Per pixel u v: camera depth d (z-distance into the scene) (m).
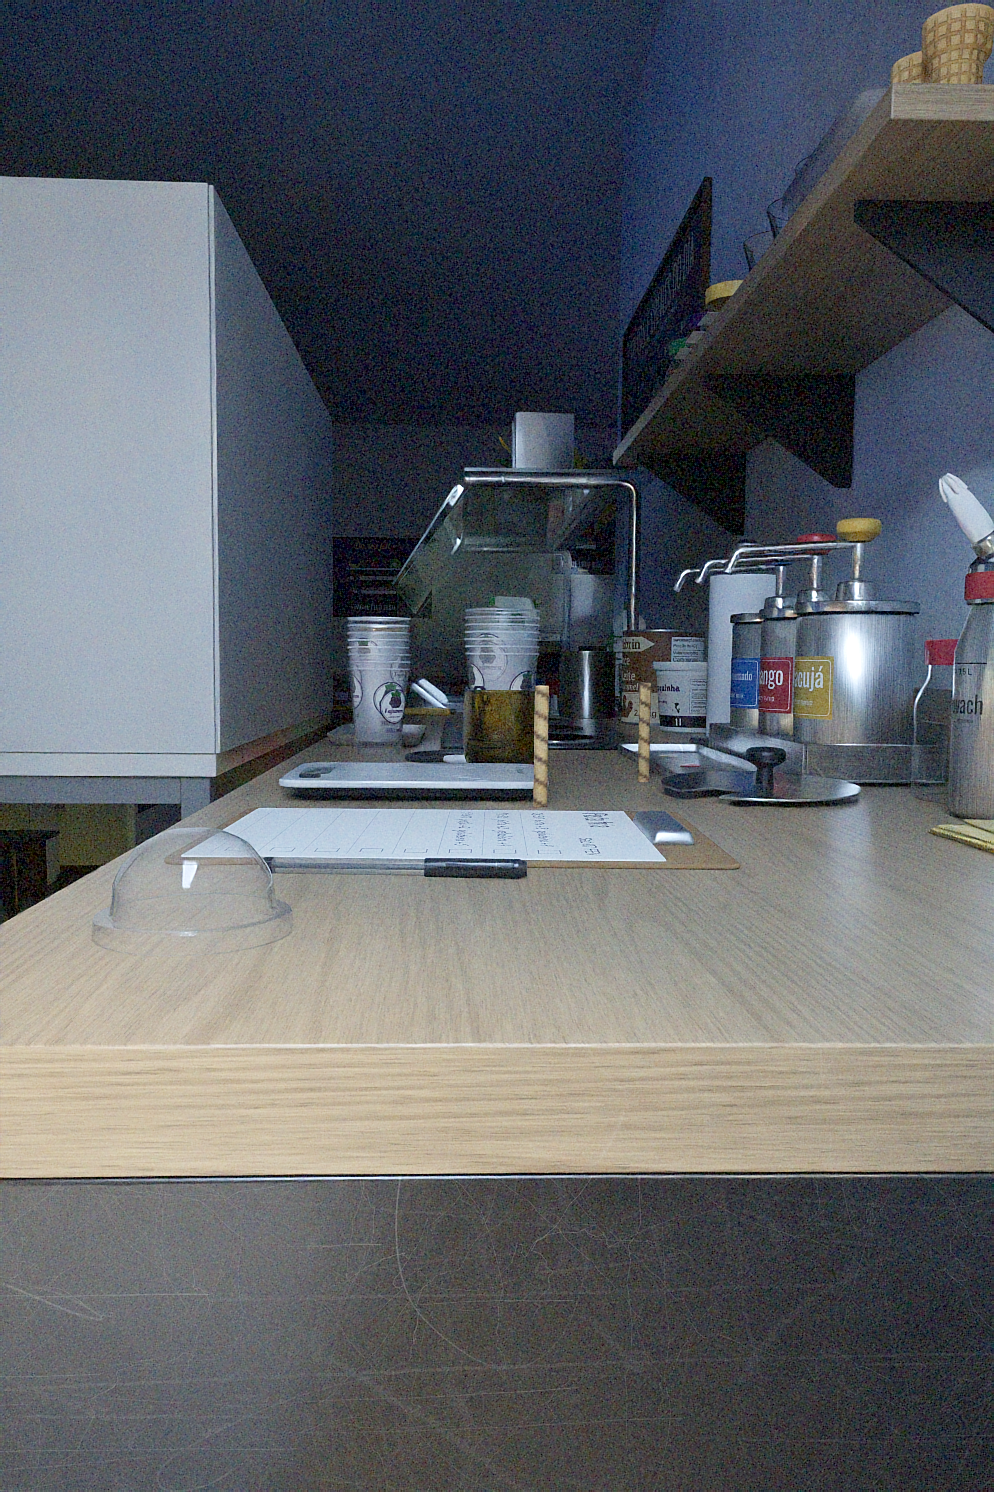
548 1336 0.344
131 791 1.487
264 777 1.101
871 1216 0.345
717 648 1.579
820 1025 0.357
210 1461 0.343
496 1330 0.343
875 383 1.440
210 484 1.443
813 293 1.178
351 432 8.086
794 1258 0.345
